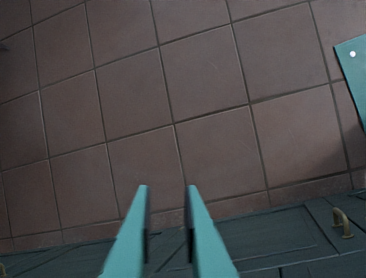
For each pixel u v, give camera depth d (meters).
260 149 1.195
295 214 0.892
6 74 1.517
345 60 1.109
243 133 1.211
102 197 1.358
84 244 1.203
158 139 1.298
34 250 1.280
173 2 1.297
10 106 1.502
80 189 1.387
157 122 1.302
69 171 1.403
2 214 1.501
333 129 1.127
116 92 1.353
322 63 1.142
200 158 1.252
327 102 1.135
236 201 1.213
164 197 1.286
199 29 1.265
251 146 1.202
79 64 1.405
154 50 1.313
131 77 1.336
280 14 1.185
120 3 1.360
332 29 1.134
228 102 1.229
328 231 0.625
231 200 1.218
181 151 1.273
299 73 1.163
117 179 1.341
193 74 1.267
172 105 1.287
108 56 1.368
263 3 1.202
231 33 1.232
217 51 1.245
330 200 0.944
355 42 1.100
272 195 1.179
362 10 1.106
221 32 1.242
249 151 1.204
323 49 1.142
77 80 1.404
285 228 0.760
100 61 1.378
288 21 1.176
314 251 0.529
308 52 1.156
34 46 1.477
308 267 0.454
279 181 1.173
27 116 1.472
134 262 0.112
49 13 1.458
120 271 0.108
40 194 1.441
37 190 1.446
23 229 1.465
